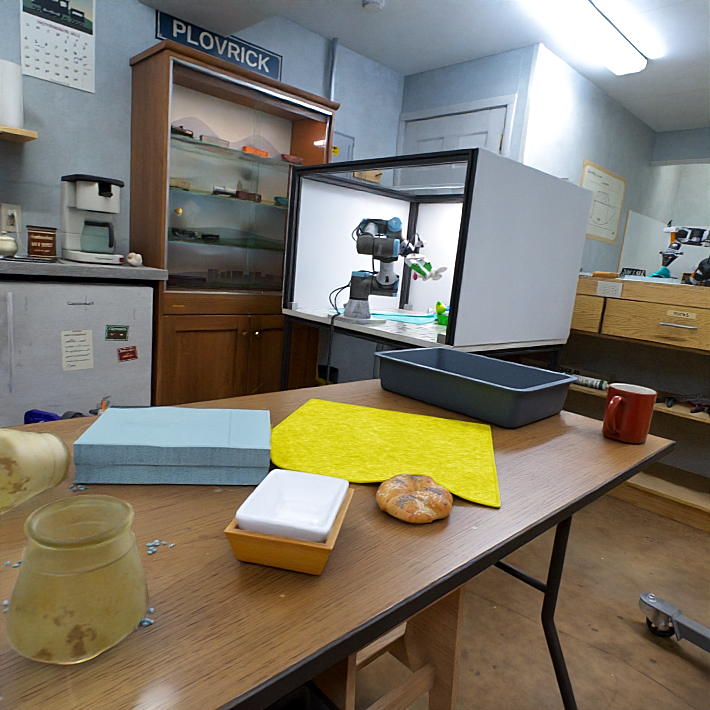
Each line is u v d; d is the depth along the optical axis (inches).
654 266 192.25
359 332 88.11
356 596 17.37
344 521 22.27
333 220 107.98
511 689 51.25
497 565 44.29
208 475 24.34
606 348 114.78
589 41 104.22
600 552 79.03
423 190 139.06
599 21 97.80
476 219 71.18
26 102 84.33
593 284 98.43
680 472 103.52
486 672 53.13
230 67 91.04
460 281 72.12
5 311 68.21
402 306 126.04
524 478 28.91
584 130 134.87
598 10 97.27
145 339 81.85
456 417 39.58
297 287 105.02
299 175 97.79
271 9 90.65
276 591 17.23
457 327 73.04
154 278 80.58
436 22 108.25
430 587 18.30
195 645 14.57
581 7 92.68
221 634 15.08
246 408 36.81
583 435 38.07
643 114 153.23
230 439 25.06
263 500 20.08
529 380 46.10
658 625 60.65
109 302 77.03
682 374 104.45
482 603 64.16
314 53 119.87
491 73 122.05
